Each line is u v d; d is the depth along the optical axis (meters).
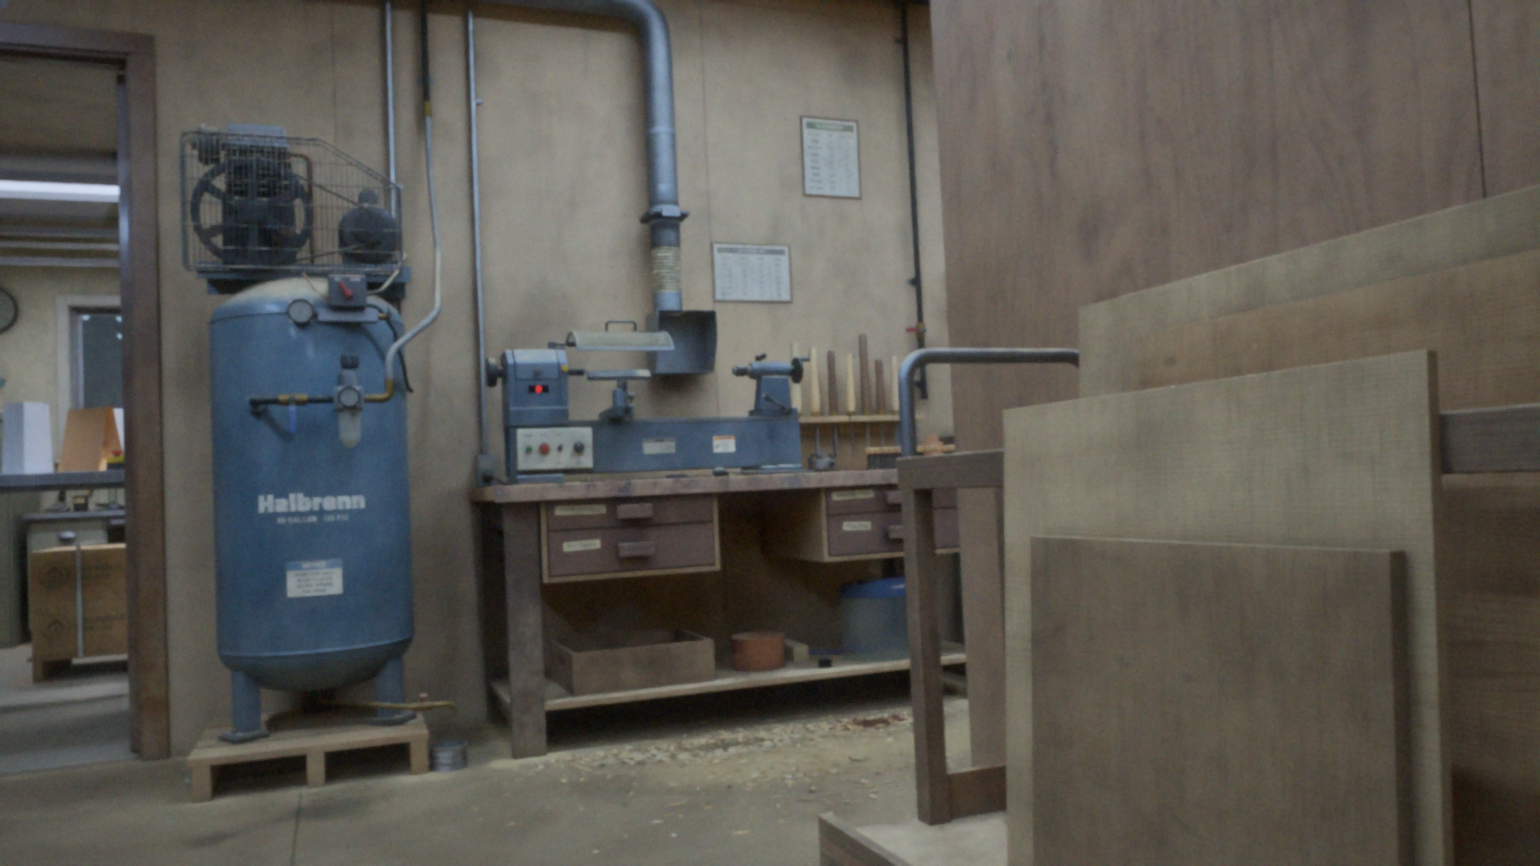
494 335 3.628
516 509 3.056
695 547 3.211
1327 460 0.974
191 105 3.344
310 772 2.804
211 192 2.930
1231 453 1.080
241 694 2.908
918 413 4.176
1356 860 0.914
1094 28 1.932
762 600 3.909
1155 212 1.802
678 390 3.843
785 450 3.576
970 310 2.334
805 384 4.017
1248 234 1.621
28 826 2.573
